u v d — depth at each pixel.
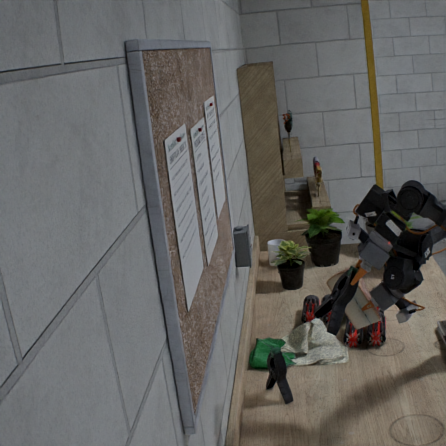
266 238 3.009
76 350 0.546
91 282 0.607
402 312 1.440
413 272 1.406
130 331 0.730
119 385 0.663
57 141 0.543
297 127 3.587
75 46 0.605
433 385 1.654
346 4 3.353
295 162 2.909
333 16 3.381
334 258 2.665
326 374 1.807
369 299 1.531
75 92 0.599
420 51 6.236
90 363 0.579
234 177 2.231
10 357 0.414
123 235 0.738
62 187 0.549
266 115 2.839
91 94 0.651
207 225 1.317
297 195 3.535
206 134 1.445
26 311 0.450
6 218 0.430
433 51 6.221
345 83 3.487
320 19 3.393
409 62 6.283
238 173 2.413
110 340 0.649
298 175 2.925
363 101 3.507
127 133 0.793
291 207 3.297
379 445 1.435
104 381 0.614
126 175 0.773
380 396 1.647
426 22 6.138
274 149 2.882
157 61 0.939
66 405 0.506
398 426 1.497
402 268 1.376
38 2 0.507
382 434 1.477
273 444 1.505
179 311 0.955
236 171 2.333
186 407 0.955
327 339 1.944
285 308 2.308
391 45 6.250
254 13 3.416
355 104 3.516
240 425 1.580
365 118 3.534
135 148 0.829
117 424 0.639
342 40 3.416
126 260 0.742
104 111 0.696
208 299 1.262
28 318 0.452
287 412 1.639
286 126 3.057
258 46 3.470
